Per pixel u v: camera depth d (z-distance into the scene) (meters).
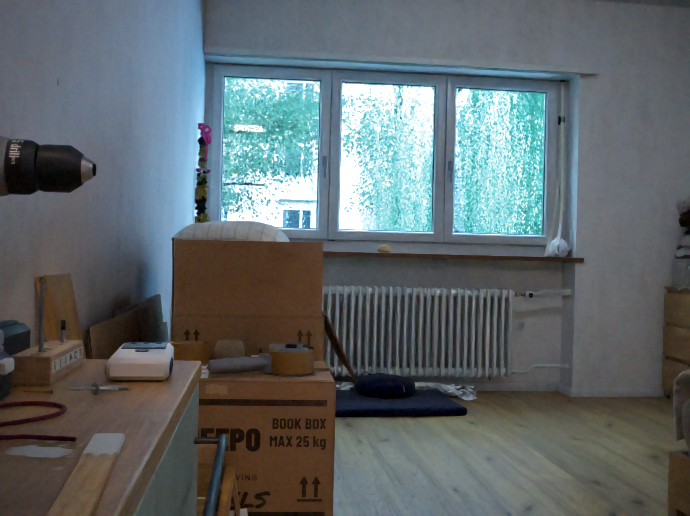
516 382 5.681
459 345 5.436
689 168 5.580
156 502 0.596
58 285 1.467
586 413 4.887
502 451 3.856
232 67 5.394
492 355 5.496
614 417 4.774
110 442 0.549
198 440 0.957
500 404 5.141
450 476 3.386
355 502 2.992
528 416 4.755
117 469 0.498
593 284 5.506
